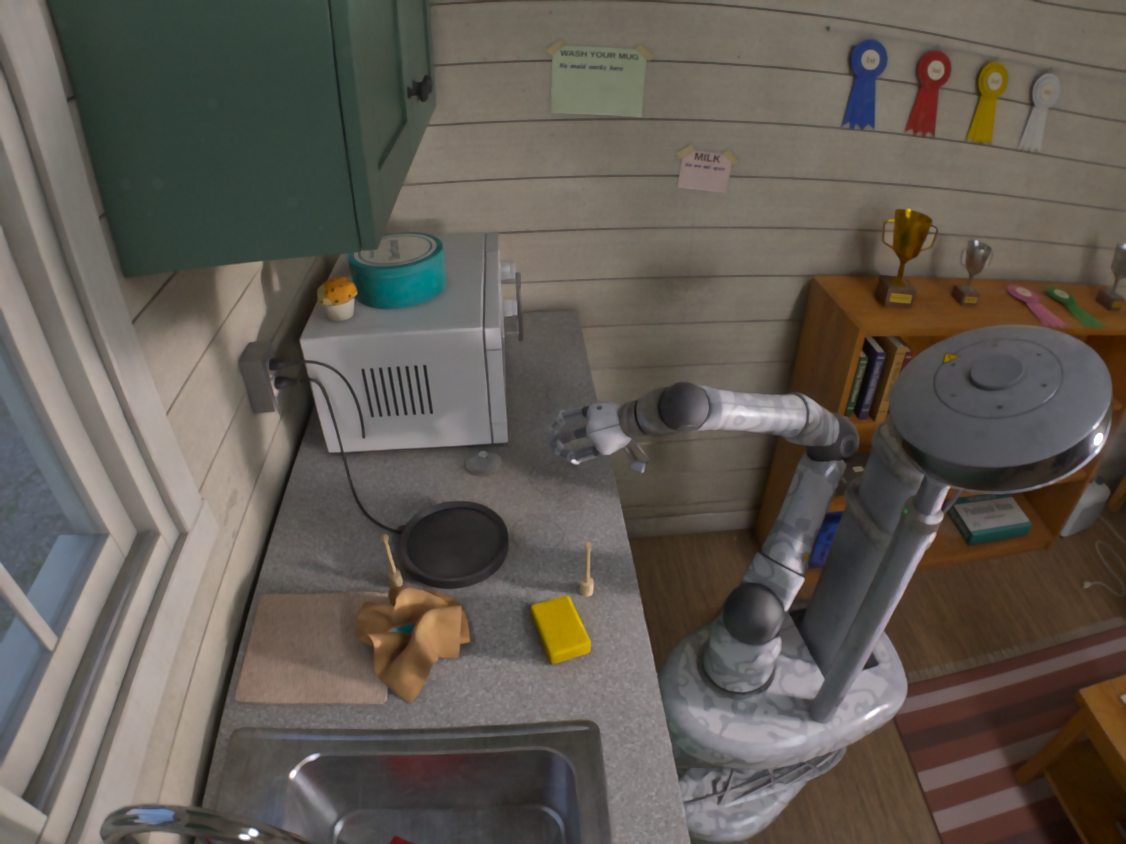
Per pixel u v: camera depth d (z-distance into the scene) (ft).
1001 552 7.167
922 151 5.176
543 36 4.490
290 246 2.347
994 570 7.065
